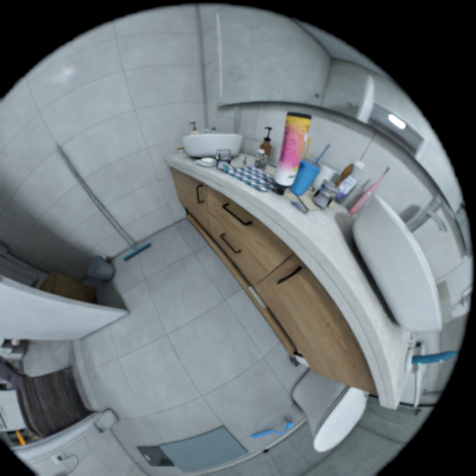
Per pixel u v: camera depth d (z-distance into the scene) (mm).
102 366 643
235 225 450
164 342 774
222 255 924
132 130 398
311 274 232
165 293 962
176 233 1285
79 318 505
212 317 852
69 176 365
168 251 1170
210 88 270
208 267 1054
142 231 1187
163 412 495
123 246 1174
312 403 289
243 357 694
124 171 609
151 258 1145
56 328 406
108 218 749
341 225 203
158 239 1265
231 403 529
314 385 396
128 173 640
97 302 940
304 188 224
